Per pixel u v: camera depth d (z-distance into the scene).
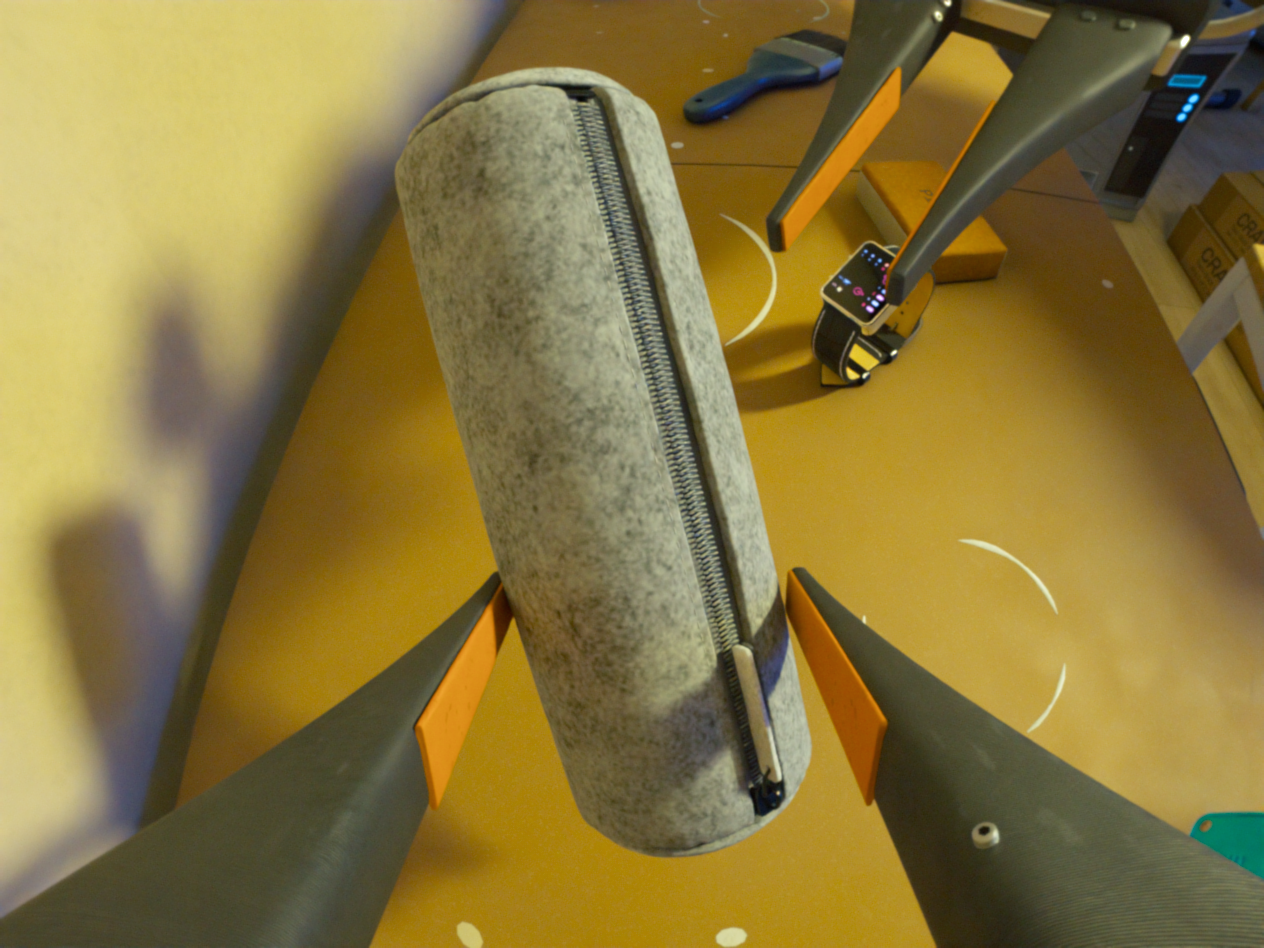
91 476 0.242
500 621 0.149
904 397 0.347
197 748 0.272
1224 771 0.224
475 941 0.226
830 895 0.226
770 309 0.388
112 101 0.226
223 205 0.315
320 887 0.060
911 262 0.142
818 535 0.309
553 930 0.227
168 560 0.296
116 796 0.245
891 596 0.289
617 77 0.570
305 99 0.373
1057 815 0.063
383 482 0.345
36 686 0.209
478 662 0.128
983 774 0.074
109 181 0.232
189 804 0.069
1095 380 0.344
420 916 0.232
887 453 0.329
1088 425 0.328
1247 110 1.892
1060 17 0.154
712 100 0.497
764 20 0.638
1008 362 0.355
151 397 0.279
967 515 0.307
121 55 0.226
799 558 0.303
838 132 0.160
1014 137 0.145
